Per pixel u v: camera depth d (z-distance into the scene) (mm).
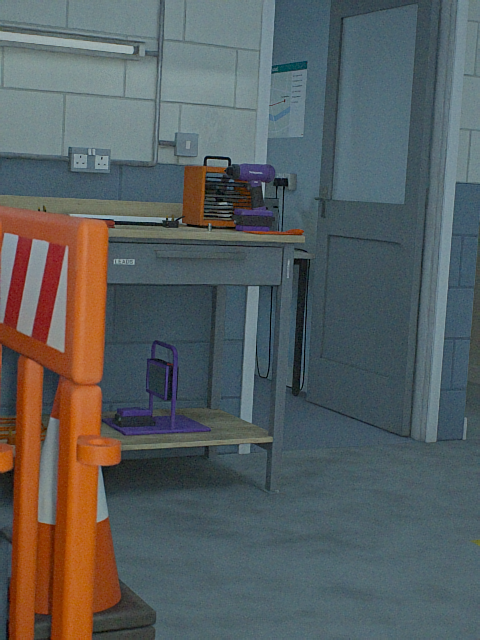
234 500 3933
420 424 5063
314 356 5788
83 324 1390
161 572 3162
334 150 5634
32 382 1602
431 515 3882
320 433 5110
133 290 4349
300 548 3443
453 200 4942
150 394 4185
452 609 2999
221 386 4567
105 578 2313
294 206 6281
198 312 4482
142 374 4408
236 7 4394
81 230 1378
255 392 6056
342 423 5361
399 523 3765
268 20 4445
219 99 4410
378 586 3145
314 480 4268
